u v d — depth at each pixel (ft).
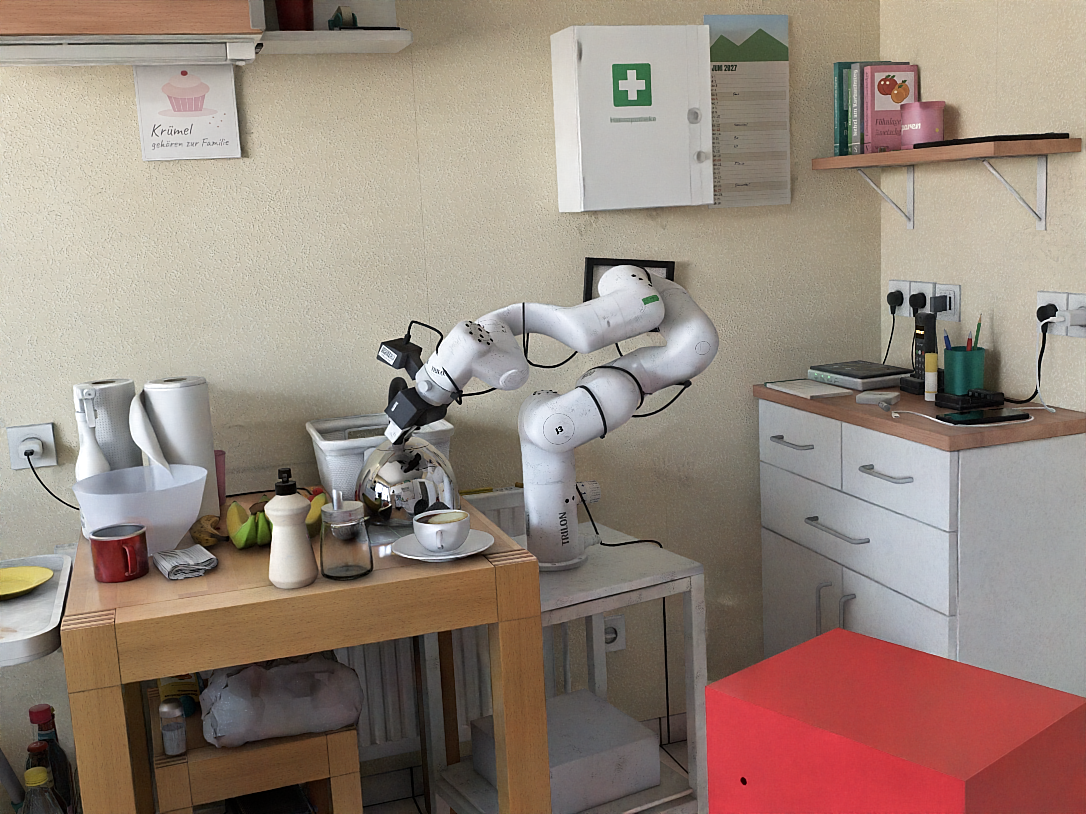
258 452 7.986
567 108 8.032
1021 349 7.921
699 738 7.062
